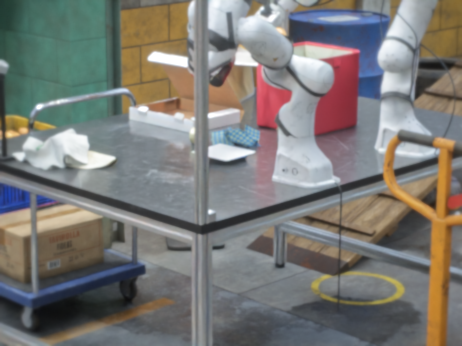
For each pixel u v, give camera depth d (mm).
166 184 4072
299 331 5106
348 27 6992
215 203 3873
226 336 5054
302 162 4059
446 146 3133
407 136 3211
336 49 4861
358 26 7001
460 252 6038
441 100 6707
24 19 5897
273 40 3887
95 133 4726
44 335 5057
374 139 4653
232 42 3862
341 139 4651
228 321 5205
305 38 7094
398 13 4344
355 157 4405
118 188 4026
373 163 4329
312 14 7418
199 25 3518
